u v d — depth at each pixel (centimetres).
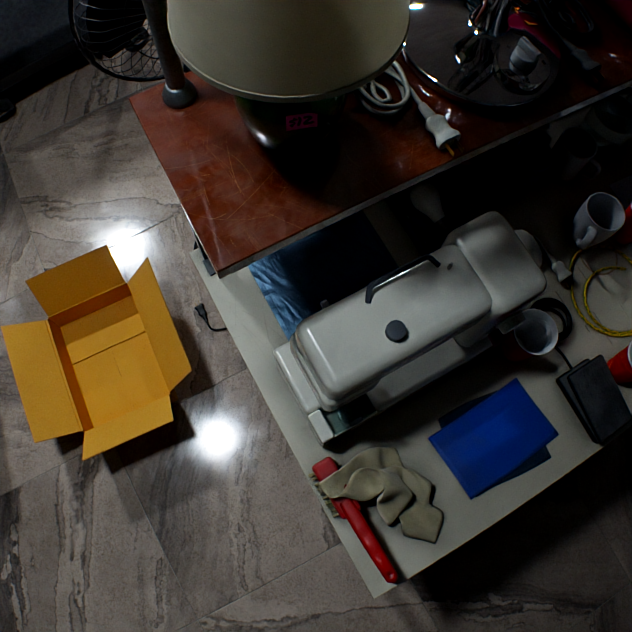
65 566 151.0
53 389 154.1
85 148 197.0
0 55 187.9
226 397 169.0
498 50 60.1
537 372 96.9
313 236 104.2
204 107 60.6
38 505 156.4
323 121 51.3
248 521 157.4
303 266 102.2
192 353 173.2
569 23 66.3
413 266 70.6
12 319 175.0
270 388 94.9
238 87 41.1
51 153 196.1
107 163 195.0
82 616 146.6
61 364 159.3
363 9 35.8
